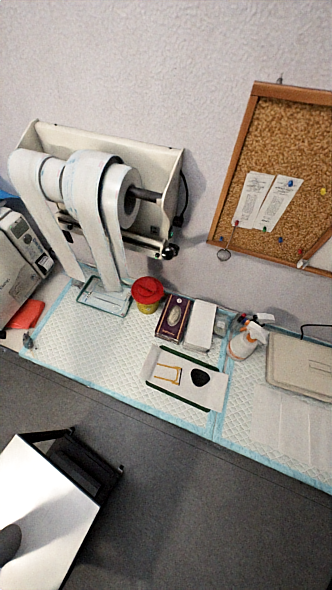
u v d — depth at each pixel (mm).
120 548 1230
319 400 860
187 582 1167
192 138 494
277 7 316
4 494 805
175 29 369
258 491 1375
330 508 1338
